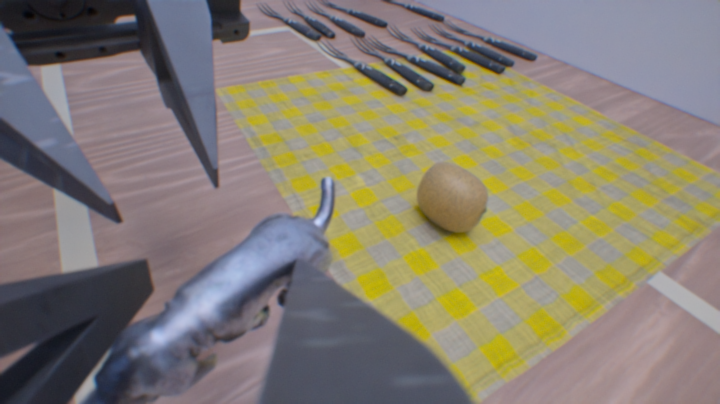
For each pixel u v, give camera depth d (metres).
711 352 0.211
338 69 0.468
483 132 0.375
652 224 0.288
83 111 0.355
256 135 0.343
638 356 0.206
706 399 0.191
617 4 0.468
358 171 0.312
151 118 0.354
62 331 0.071
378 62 0.494
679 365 0.204
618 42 0.481
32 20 0.150
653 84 0.464
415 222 0.272
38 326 0.066
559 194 0.308
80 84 0.394
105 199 0.099
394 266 0.240
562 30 0.533
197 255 0.237
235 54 0.483
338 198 0.285
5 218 0.248
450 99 0.427
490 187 0.309
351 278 0.230
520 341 0.207
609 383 0.193
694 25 0.415
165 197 0.274
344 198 0.286
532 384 0.190
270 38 0.536
